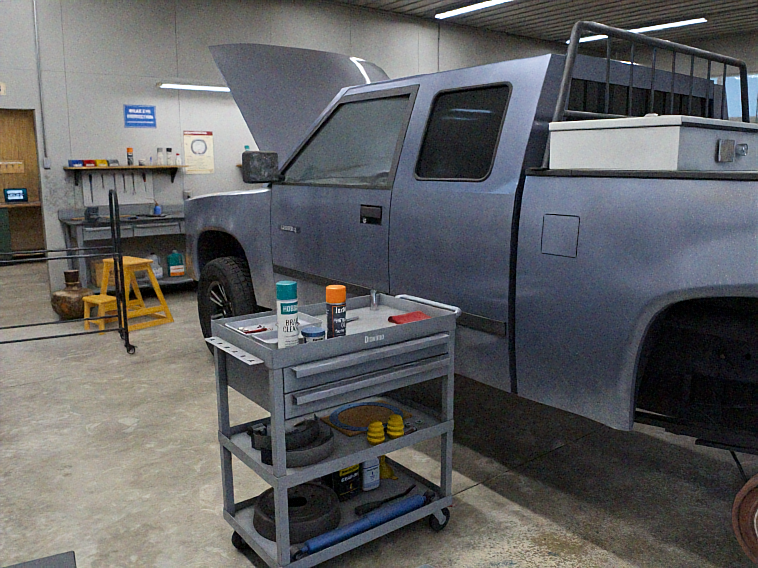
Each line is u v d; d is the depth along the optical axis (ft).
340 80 16.267
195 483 9.398
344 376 6.679
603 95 11.801
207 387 13.521
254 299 13.925
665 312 6.301
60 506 8.699
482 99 12.747
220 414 7.394
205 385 13.645
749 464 9.784
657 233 6.059
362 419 8.002
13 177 31.535
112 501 8.857
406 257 9.126
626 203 6.327
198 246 15.754
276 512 6.473
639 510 8.548
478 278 8.026
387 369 7.037
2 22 19.711
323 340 6.441
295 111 14.465
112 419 11.782
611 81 8.368
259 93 14.422
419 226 8.842
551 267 7.093
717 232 5.599
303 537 7.137
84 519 8.382
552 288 7.114
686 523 8.197
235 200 13.561
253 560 7.534
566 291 6.966
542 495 9.002
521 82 7.781
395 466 8.923
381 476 8.624
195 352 16.077
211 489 9.224
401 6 28.018
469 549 7.740
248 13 24.782
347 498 8.061
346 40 27.723
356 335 6.693
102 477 9.551
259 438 7.174
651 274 6.104
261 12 25.110
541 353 7.388
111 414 12.022
